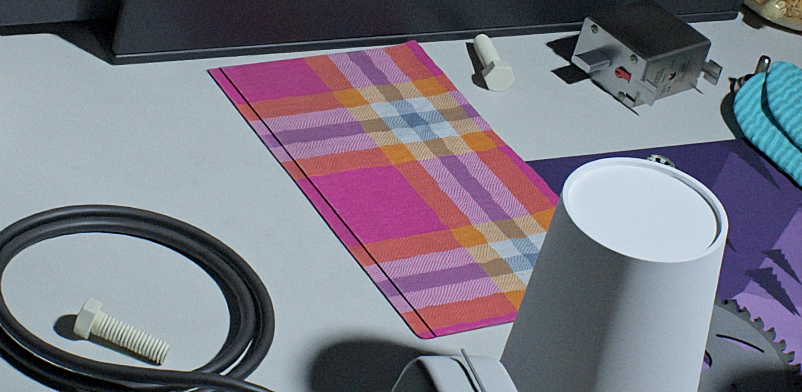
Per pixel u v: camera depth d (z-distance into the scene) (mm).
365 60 1170
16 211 1007
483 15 1209
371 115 1130
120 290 980
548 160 1134
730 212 1134
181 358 953
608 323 881
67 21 1140
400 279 1028
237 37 1141
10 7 1096
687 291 878
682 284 875
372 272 1029
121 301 974
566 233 882
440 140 1126
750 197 1149
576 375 894
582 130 1168
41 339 922
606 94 1202
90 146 1059
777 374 1032
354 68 1162
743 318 1061
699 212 900
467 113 1151
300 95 1130
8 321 929
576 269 880
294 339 980
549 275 894
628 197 900
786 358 1043
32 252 987
